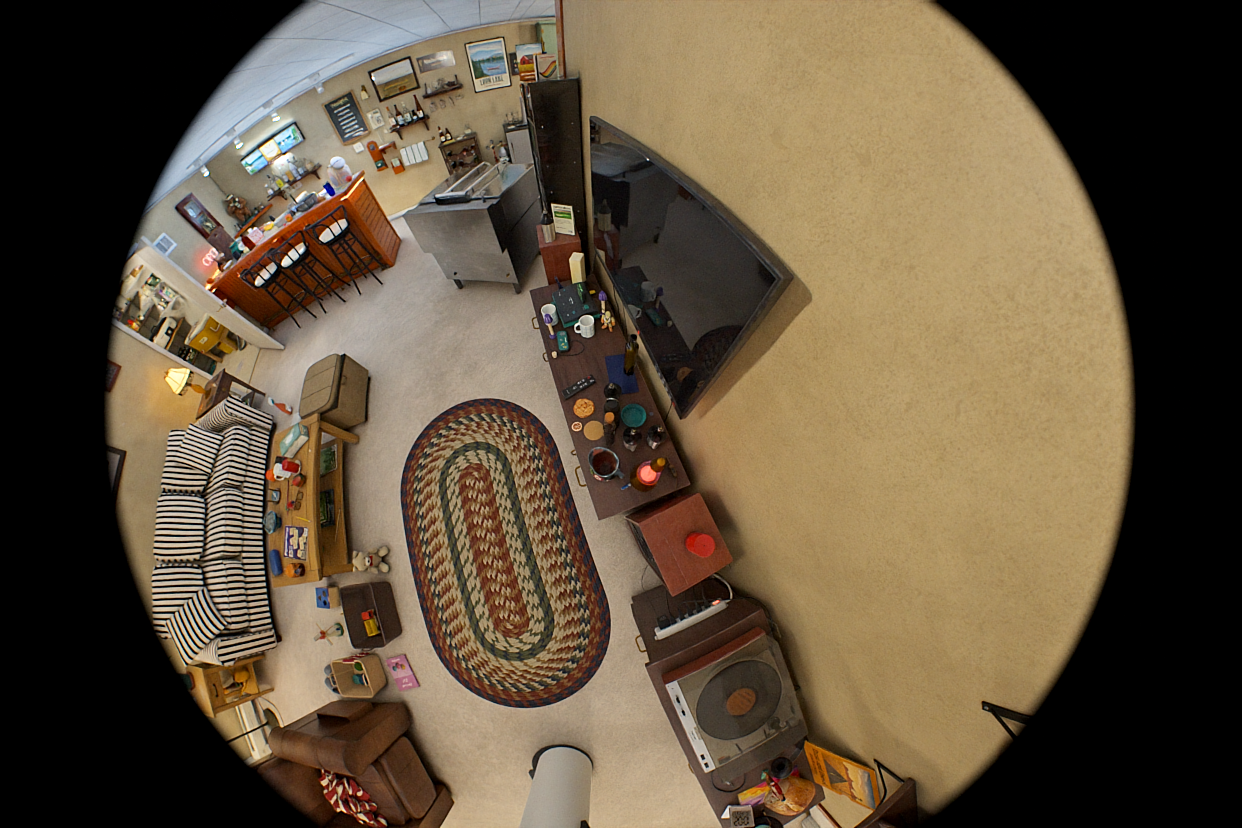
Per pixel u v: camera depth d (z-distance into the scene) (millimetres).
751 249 340
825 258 332
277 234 1293
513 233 1777
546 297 1495
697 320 559
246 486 1112
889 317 269
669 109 472
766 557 771
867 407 345
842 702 430
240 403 1180
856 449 383
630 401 1251
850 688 407
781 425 568
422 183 2681
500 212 1528
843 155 223
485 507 1524
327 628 1040
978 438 181
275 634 882
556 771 749
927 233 178
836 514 455
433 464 1603
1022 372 119
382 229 2209
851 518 416
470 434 1707
